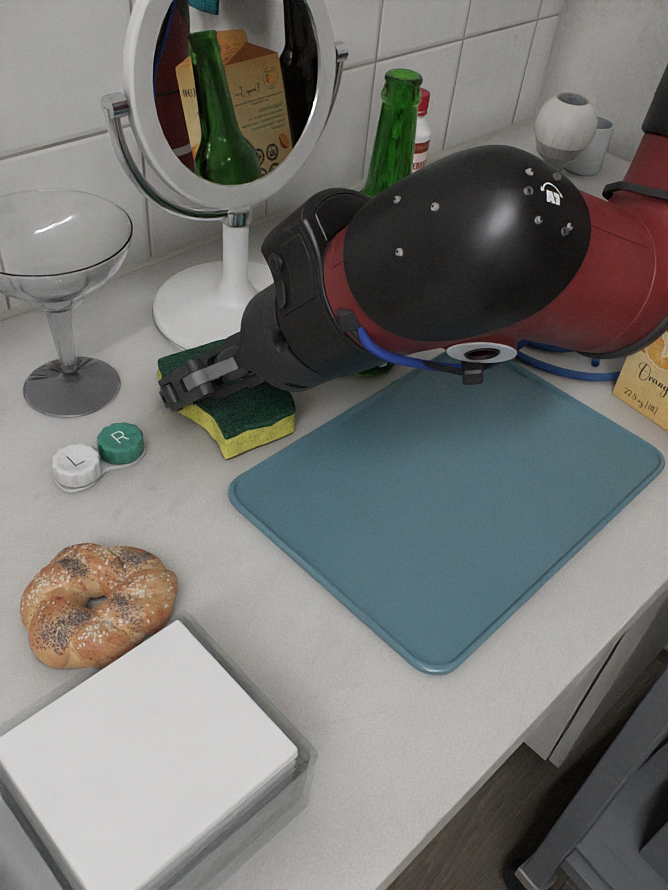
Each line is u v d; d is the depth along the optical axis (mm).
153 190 602
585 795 877
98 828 354
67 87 644
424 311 402
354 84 866
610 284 421
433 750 461
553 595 548
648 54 1018
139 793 366
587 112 874
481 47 983
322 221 463
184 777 374
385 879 411
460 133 1051
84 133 676
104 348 699
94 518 562
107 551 510
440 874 1127
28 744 378
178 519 568
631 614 542
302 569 546
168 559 542
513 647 515
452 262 378
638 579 564
